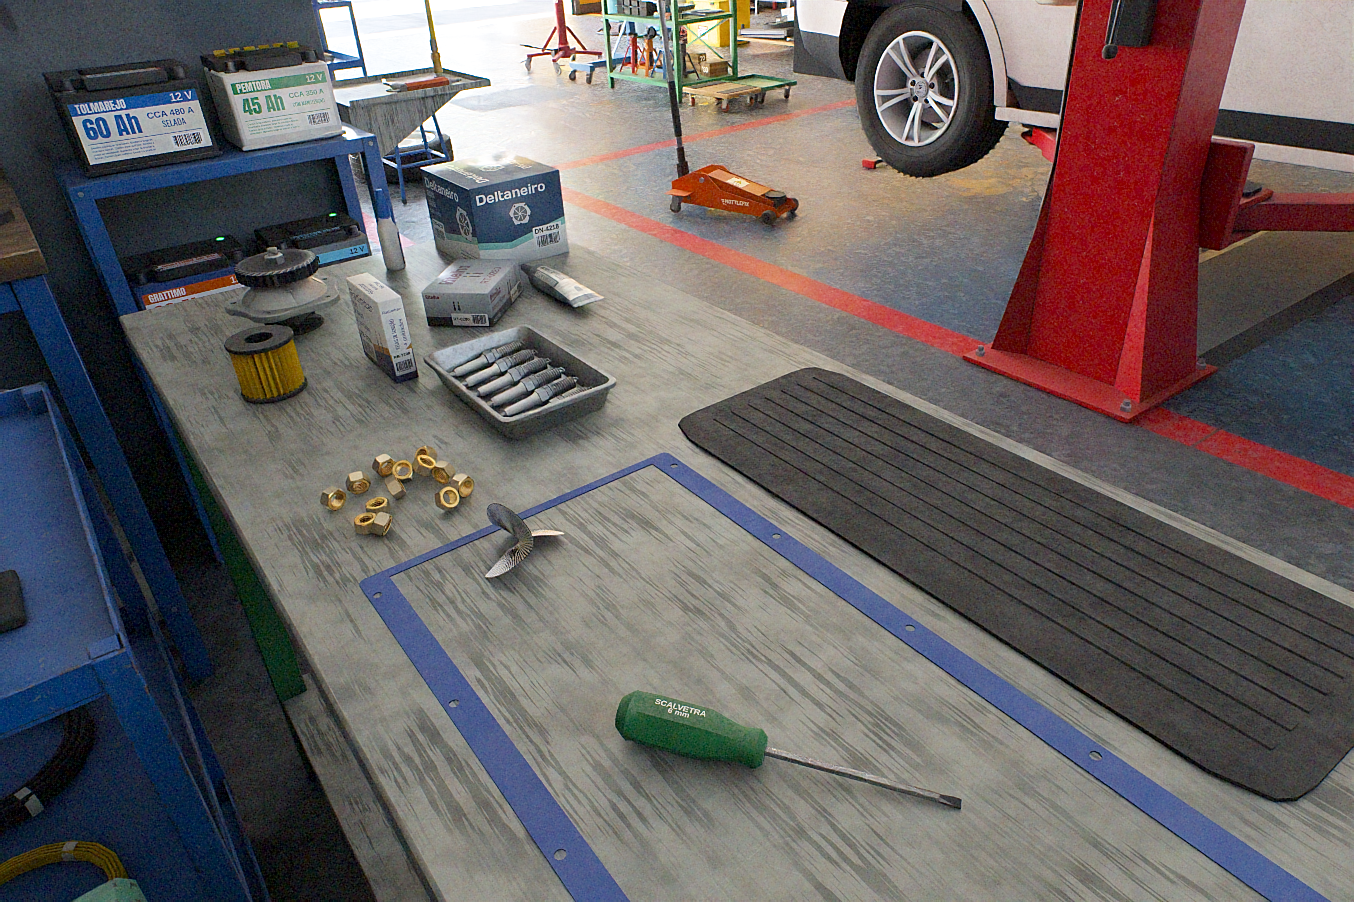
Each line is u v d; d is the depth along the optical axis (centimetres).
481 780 53.5
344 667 62.2
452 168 131.9
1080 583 64.9
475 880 48.1
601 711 57.5
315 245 209.7
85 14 190.5
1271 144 286.2
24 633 76.4
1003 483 76.1
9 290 142.9
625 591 67.4
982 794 50.9
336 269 133.0
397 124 227.5
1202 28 221.4
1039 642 60.3
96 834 101.5
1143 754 52.7
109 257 182.4
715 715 53.2
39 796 104.5
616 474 81.1
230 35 206.6
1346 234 365.2
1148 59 230.0
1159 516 71.9
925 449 81.6
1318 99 271.2
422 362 103.9
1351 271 332.9
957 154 382.3
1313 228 257.6
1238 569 65.6
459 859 49.2
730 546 71.4
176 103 183.5
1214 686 56.3
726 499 76.9
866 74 405.7
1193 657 58.5
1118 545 68.6
